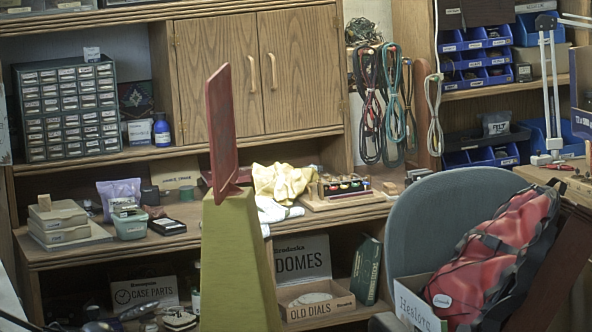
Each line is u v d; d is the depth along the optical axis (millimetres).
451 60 4402
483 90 4422
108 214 3884
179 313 3842
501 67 4558
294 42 4178
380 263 4095
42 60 4060
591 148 4062
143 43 4285
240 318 2752
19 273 3828
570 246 2960
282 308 3962
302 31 4185
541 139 4592
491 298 2870
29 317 3729
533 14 4746
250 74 4129
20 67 3943
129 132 4076
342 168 4327
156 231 3792
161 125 4048
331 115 4248
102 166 4227
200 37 4054
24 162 3919
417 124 4352
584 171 4132
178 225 3782
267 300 2787
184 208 4045
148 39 4291
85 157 3958
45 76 4029
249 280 2750
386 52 4225
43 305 4047
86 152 3999
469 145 4471
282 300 4129
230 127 2862
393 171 4471
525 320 2937
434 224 3129
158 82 4189
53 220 3661
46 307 3855
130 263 4297
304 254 4248
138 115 4298
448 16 4416
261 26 4130
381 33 4356
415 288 3084
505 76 4486
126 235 3710
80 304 3866
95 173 4219
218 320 2754
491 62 4464
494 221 3010
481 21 4463
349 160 4285
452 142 4584
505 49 4518
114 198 3877
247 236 2747
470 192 3168
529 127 4656
